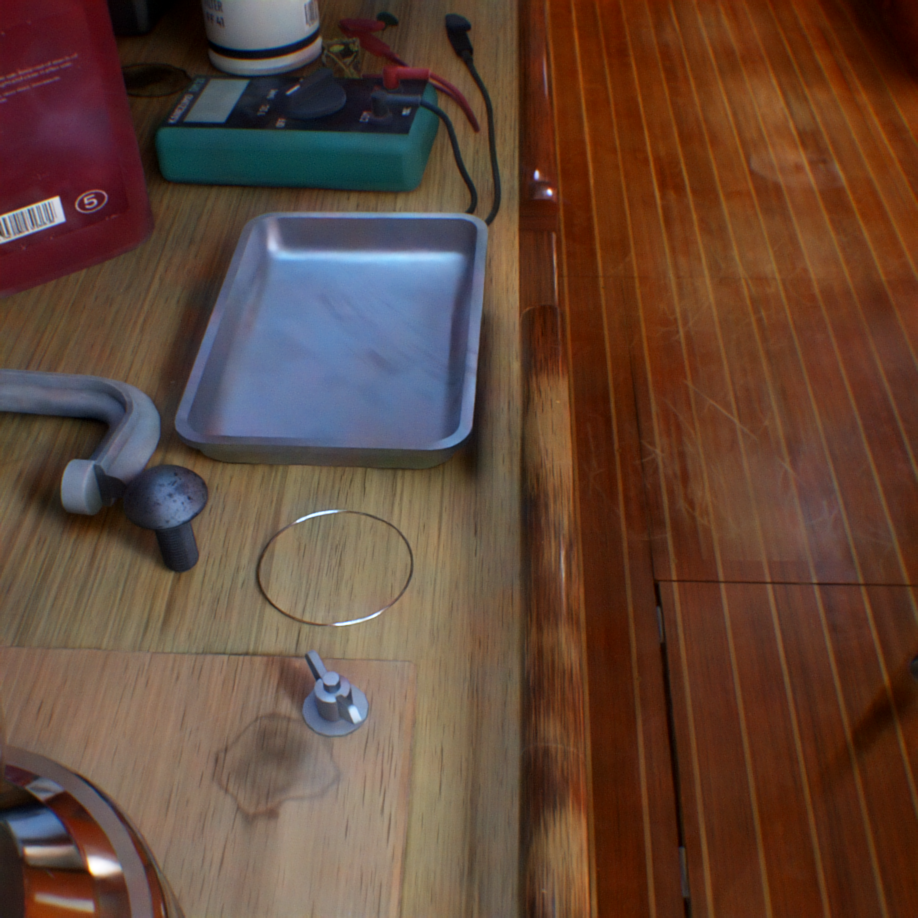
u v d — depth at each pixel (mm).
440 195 643
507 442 497
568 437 455
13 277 587
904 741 1353
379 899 336
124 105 568
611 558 1587
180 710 388
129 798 365
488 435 501
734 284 2017
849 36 2718
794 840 1275
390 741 374
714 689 1425
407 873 361
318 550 460
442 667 416
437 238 592
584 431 1771
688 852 1274
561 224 2182
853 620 1486
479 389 523
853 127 2396
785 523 1612
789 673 1435
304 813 358
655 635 1490
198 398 501
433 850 366
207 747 377
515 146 678
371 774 366
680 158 2335
